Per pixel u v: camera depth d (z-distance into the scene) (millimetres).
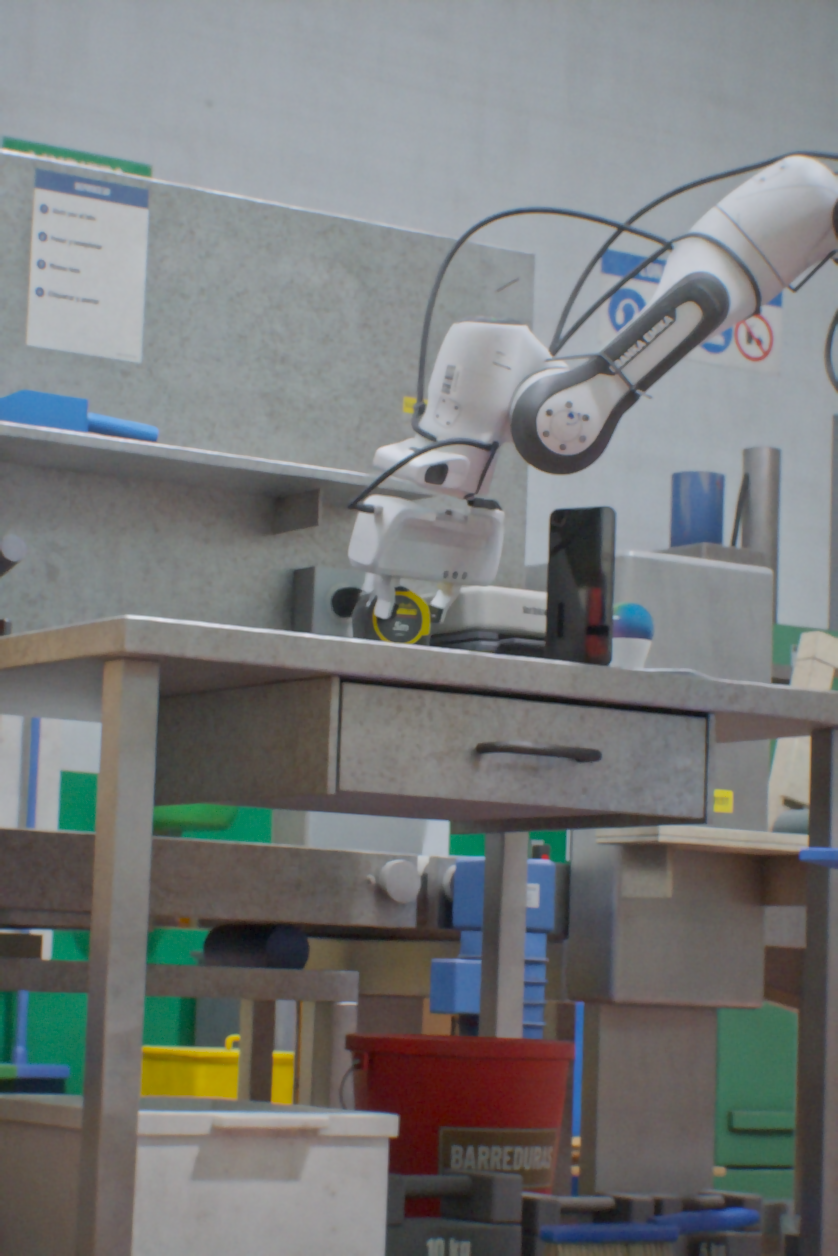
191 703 3227
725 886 4241
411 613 3217
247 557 3762
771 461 8067
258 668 2960
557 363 3181
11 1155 3141
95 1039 2872
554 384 3080
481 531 3243
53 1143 3066
